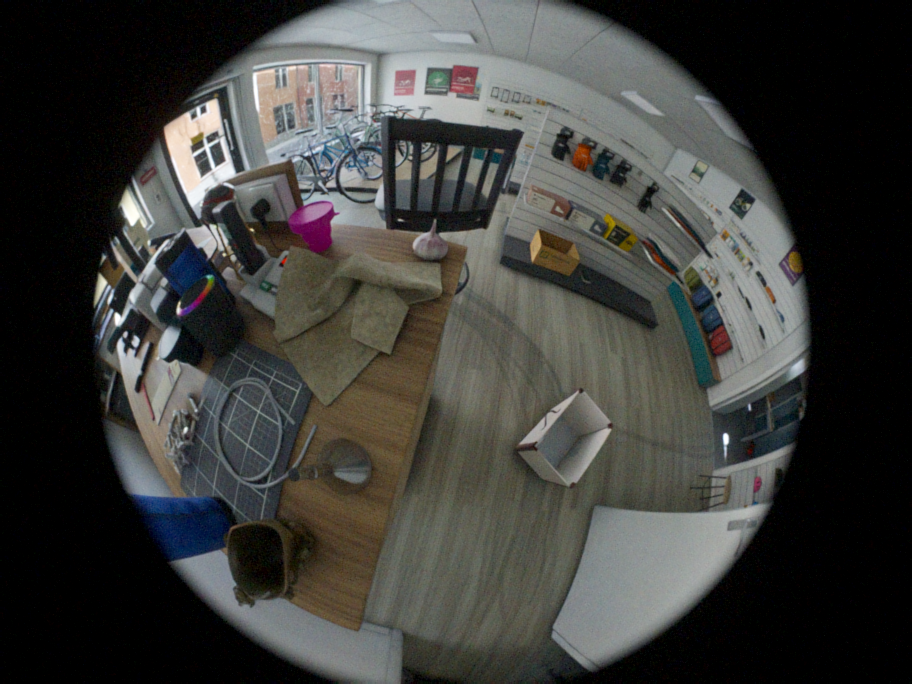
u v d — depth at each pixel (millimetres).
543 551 772
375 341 256
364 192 2210
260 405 197
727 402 1128
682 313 2028
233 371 206
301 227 261
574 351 1445
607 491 962
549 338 1465
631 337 1635
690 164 1341
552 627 402
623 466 1049
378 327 256
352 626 76
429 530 813
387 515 174
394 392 241
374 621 425
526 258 1686
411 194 563
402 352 266
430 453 1018
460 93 2411
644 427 1206
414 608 531
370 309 258
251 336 239
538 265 1667
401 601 550
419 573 671
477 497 929
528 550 778
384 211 680
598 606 329
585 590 497
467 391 1207
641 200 1008
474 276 1648
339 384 231
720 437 1185
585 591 490
